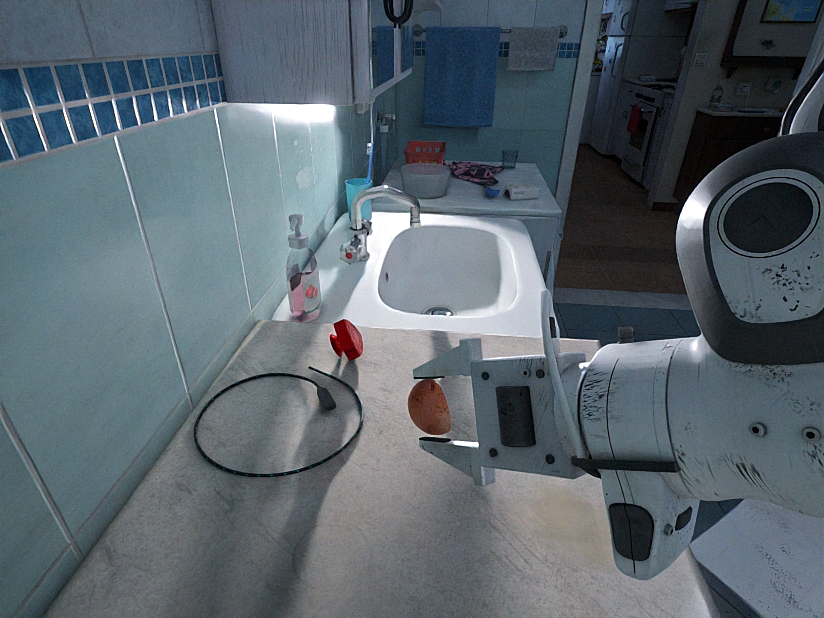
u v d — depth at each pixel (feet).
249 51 1.983
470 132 7.515
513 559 1.372
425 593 1.286
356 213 3.283
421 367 1.408
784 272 0.664
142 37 1.521
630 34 17.164
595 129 20.086
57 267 1.245
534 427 1.074
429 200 4.739
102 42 1.354
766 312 0.676
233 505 1.520
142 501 1.530
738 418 0.721
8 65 1.079
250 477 1.617
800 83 7.035
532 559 1.372
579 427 0.943
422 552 1.388
